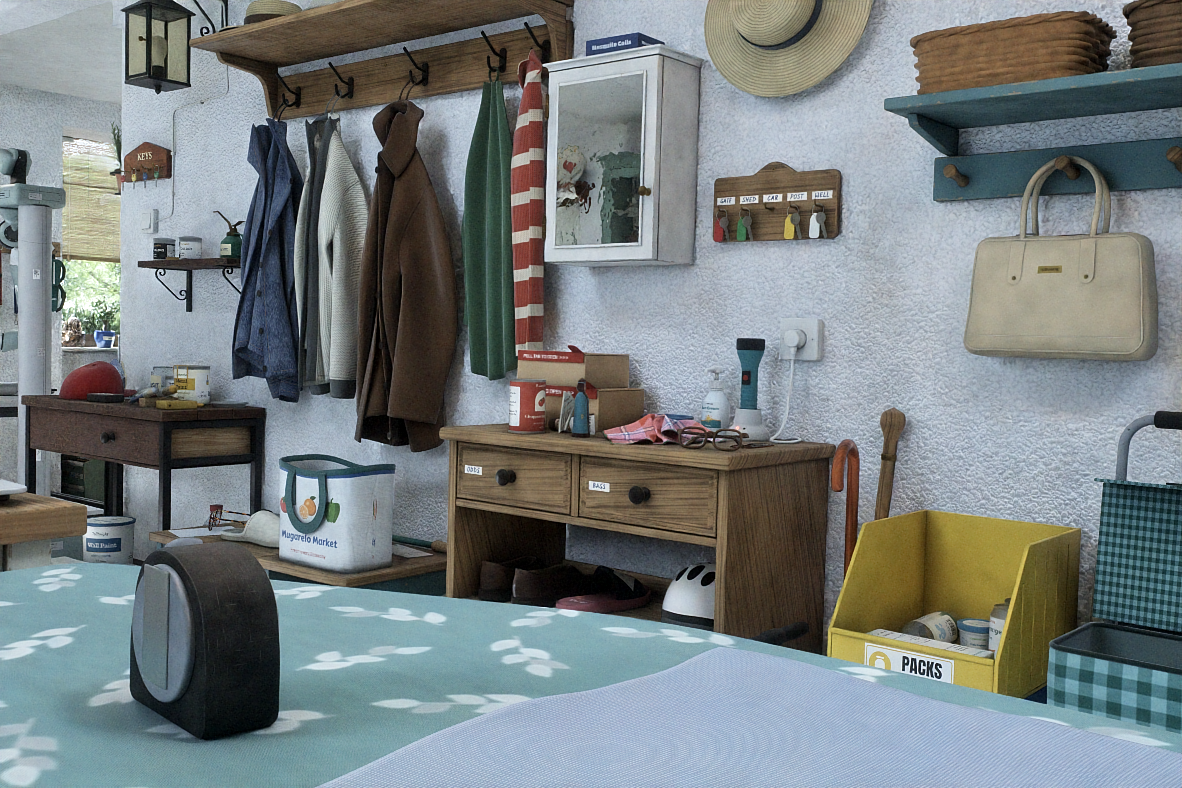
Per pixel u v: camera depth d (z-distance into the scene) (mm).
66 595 679
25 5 4223
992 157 2123
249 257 3339
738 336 2505
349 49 3255
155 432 3364
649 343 2658
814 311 2388
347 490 2742
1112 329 1905
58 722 463
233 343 3359
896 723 487
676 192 2504
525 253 2813
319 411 3432
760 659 577
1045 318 1966
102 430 3556
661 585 2607
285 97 3461
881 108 2288
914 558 2177
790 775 424
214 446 3498
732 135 2505
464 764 426
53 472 6604
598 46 2569
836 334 2357
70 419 3685
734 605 2098
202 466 3463
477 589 2575
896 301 2273
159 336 3981
